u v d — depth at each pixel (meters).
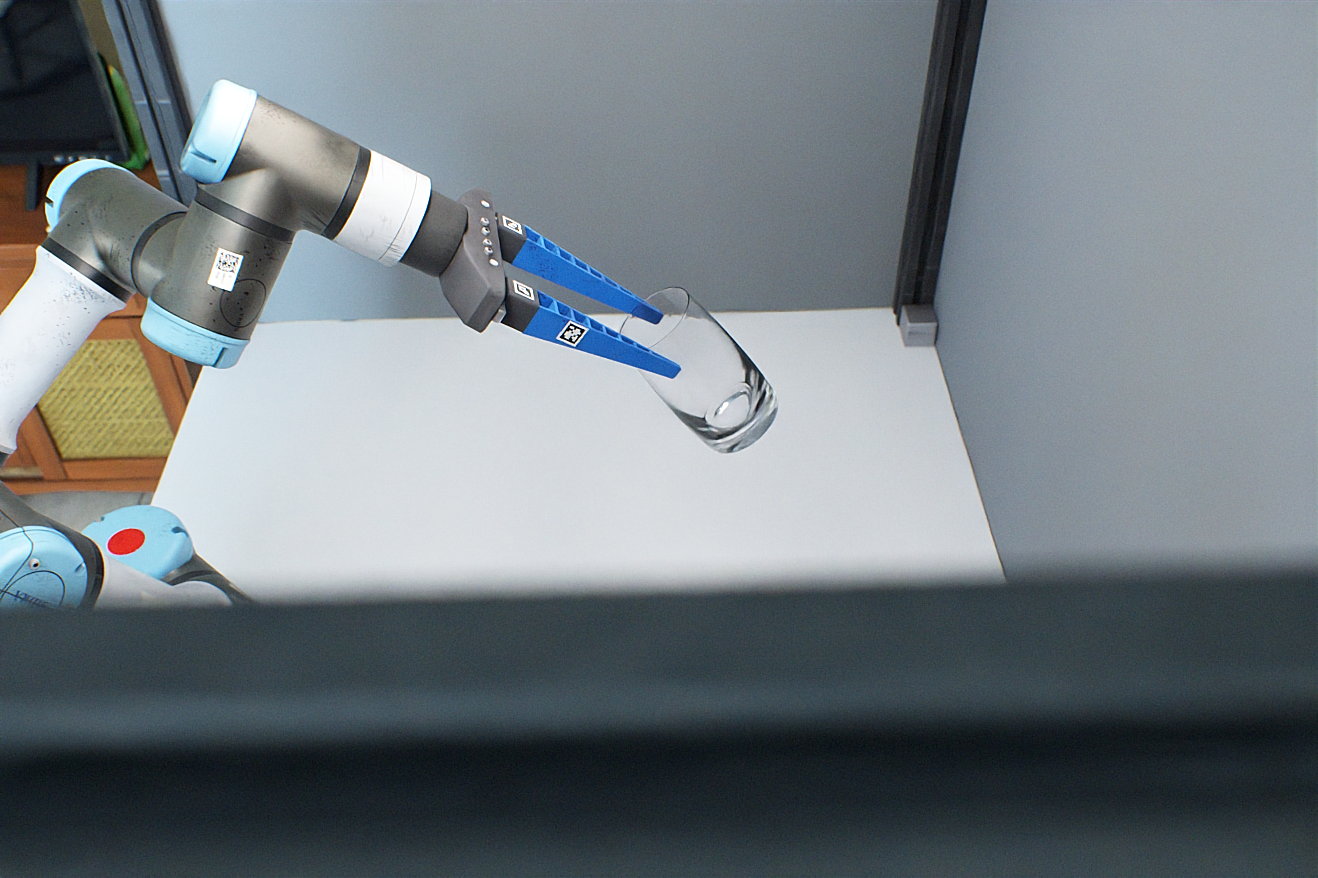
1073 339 1.026
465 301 0.778
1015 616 0.104
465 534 1.282
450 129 1.373
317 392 1.449
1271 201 0.702
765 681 0.099
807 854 0.088
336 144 0.754
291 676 0.100
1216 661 0.100
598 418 1.411
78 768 0.101
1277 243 0.696
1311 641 0.102
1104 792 0.102
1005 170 1.202
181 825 0.100
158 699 0.099
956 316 1.399
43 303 0.787
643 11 1.287
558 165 1.407
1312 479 0.666
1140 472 0.895
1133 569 0.108
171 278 0.744
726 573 1.240
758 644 0.102
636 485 1.332
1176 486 0.835
